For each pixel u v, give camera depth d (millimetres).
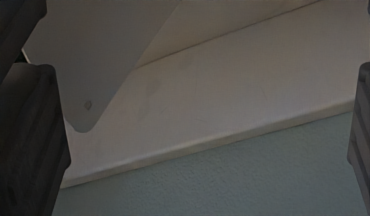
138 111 402
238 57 374
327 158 346
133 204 404
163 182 397
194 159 390
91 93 225
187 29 378
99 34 223
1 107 77
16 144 73
